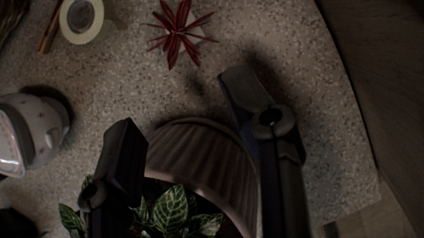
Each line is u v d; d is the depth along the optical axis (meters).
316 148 0.245
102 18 0.226
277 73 0.233
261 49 0.229
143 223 0.144
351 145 0.238
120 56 0.254
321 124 0.238
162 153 0.166
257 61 0.233
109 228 0.066
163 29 0.239
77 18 0.244
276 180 0.055
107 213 0.070
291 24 0.219
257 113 0.074
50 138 0.218
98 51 0.257
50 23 0.245
